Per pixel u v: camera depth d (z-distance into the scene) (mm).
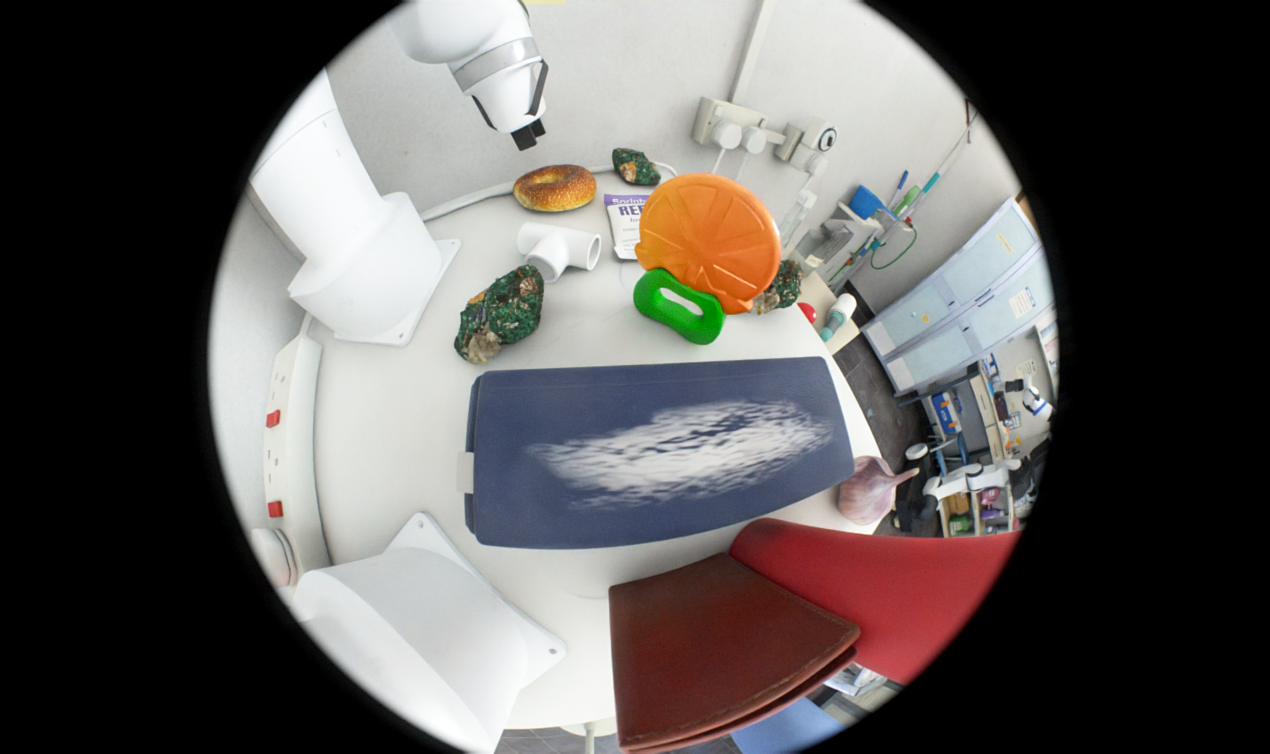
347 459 102
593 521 85
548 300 180
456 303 170
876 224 643
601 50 158
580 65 171
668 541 119
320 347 127
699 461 100
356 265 93
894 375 1343
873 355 1550
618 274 199
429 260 160
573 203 219
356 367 133
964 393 881
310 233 59
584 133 269
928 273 1029
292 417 77
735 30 138
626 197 243
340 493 89
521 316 136
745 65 191
